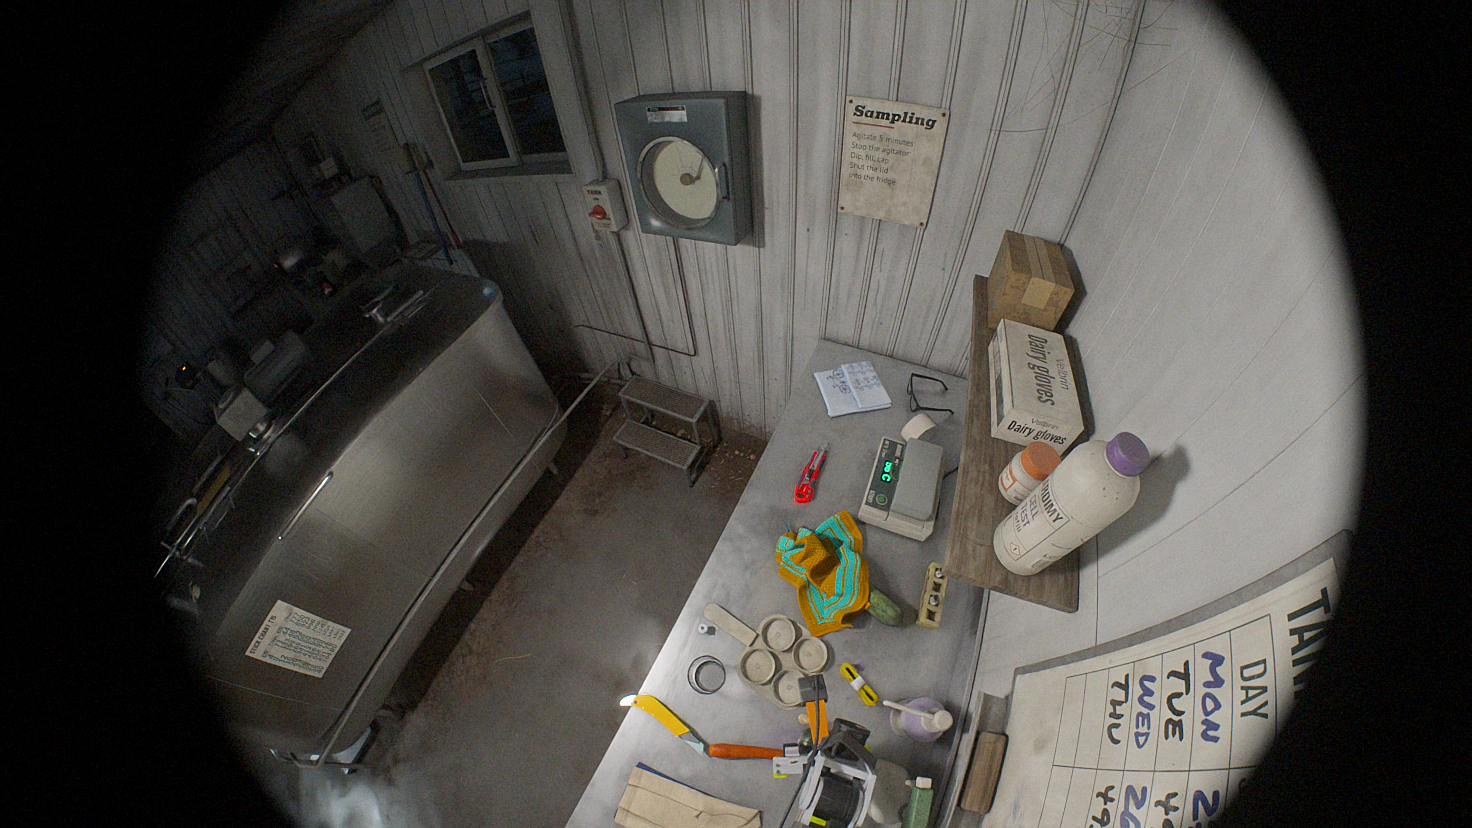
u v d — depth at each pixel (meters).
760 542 0.912
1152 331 0.405
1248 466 0.211
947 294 1.050
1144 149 0.439
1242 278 0.241
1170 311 0.368
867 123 0.811
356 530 0.908
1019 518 0.421
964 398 1.156
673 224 1.122
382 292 1.326
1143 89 0.423
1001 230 0.857
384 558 1.012
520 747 1.244
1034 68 0.571
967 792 0.370
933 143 0.781
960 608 0.778
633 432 2.034
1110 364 0.506
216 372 2.083
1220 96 0.239
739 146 0.930
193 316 1.960
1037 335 0.631
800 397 1.190
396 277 1.453
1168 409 0.347
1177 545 0.277
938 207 0.893
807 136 0.900
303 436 0.866
